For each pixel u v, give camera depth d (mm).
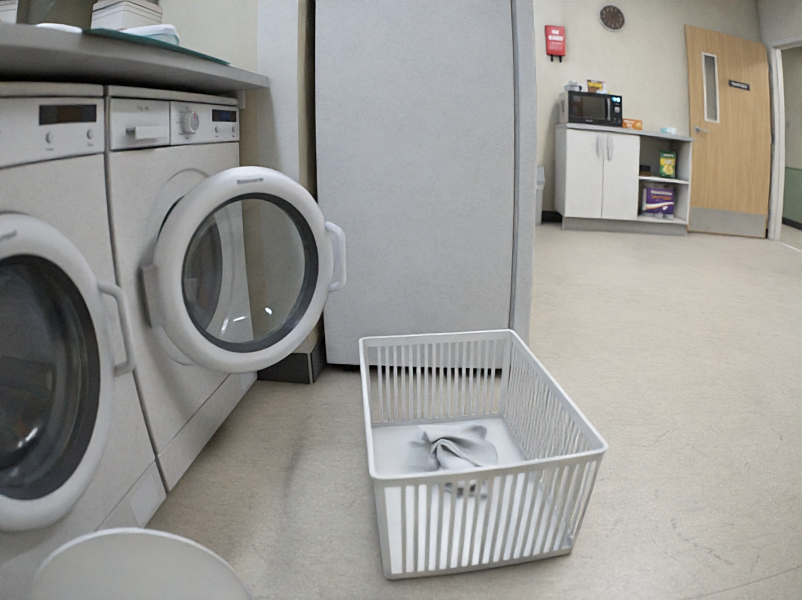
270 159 1331
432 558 824
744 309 2080
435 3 1221
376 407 1381
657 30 3826
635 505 915
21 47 398
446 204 1391
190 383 1081
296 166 1330
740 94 3723
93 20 890
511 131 1311
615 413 1290
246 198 993
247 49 1241
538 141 4317
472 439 1109
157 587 473
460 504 974
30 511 477
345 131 1357
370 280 1479
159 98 881
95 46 544
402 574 771
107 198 766
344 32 1270
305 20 1272
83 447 636
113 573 439
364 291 1491
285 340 1118
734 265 2970
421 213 1406
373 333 1527
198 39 1239
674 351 1664
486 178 1358
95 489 692
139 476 838
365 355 1212
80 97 632
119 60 624
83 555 418
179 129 974
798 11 2811
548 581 748
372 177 1389
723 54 3635
